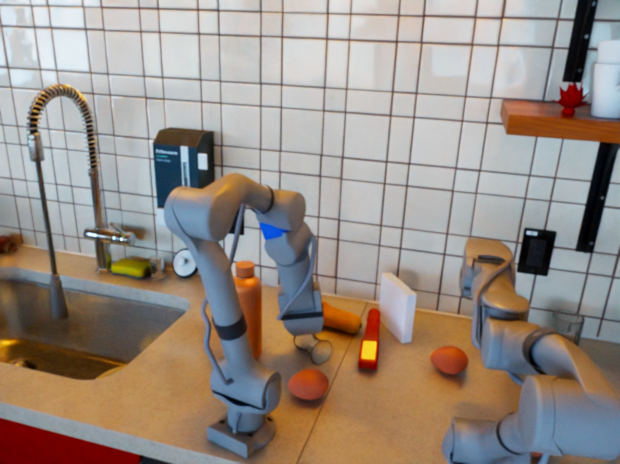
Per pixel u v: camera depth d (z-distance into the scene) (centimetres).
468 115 121.4
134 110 145.0
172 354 116.6
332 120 130.7
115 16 137.5
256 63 131.3
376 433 95.4
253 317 111.4
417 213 132.4
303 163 136.5
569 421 44.5
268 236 91.1
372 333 120.2
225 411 99.4
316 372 102.3
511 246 128.6
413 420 99.1
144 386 105.6
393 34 120.2
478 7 113.7
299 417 98.6
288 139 135.4
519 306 73.1
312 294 102.0
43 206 129.8
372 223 136.6
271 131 136.0
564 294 128.8
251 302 109.9
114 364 153.8
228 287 76.4
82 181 157.8
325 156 134.3
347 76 126.3
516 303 73.7
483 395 107.0
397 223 134.7
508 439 60.2
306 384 100.7
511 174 123.2
